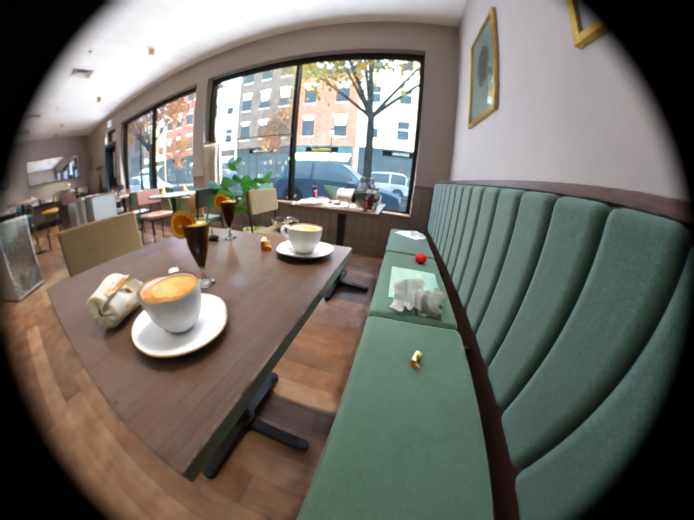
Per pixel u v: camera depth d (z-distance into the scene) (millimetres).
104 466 307
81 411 440
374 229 2744
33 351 489
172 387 177
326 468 318
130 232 766
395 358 629
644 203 131
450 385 524
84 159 4205
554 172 515
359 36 1887
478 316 670
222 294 371
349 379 560
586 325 211
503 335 490
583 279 248
